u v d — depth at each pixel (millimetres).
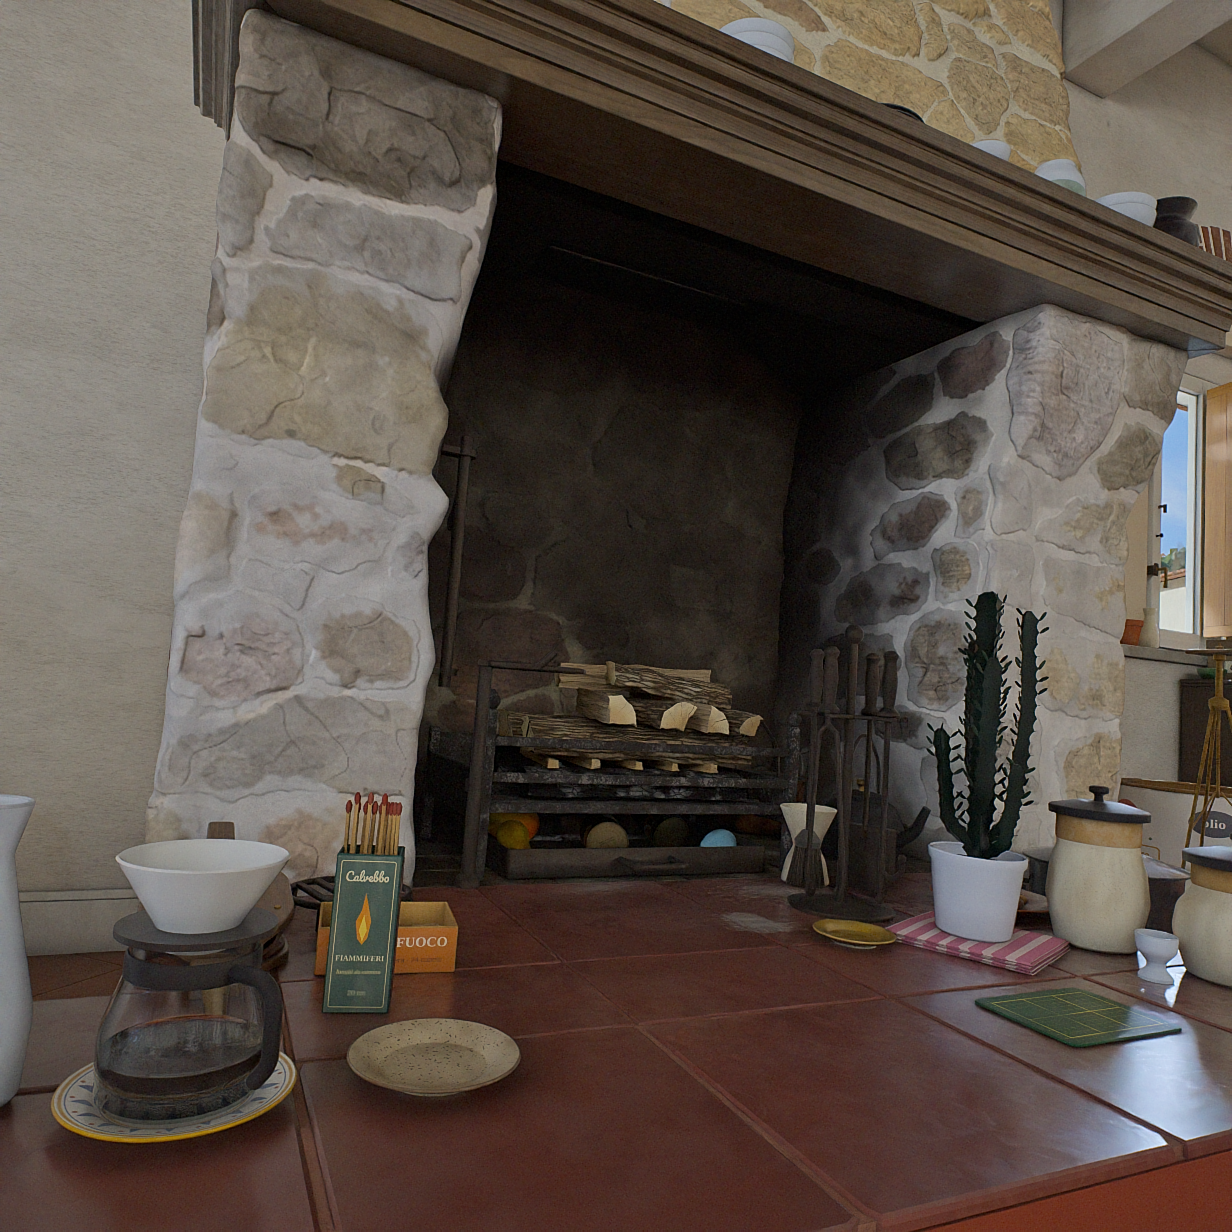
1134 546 3908
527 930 1161
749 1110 696
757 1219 551
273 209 1213
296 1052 740
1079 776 1953
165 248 2166
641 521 2343
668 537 2373
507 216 1636
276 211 1215
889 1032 886
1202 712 3696
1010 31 2390
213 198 2219
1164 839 2913
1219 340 1962
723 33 1337
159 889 602
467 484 1501
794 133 1441
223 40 1317
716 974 1030
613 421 2292
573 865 1487
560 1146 621
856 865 1472
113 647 2075
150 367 2138
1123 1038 910
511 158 1453
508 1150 610
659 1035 834
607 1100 695
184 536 1207
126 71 2148
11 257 2025
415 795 2044
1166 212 1936
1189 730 3737
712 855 1605
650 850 1551
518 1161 597
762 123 1418
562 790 1514
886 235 1605
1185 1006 1039
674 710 1625
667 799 1672
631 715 1583
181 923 616
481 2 1214
